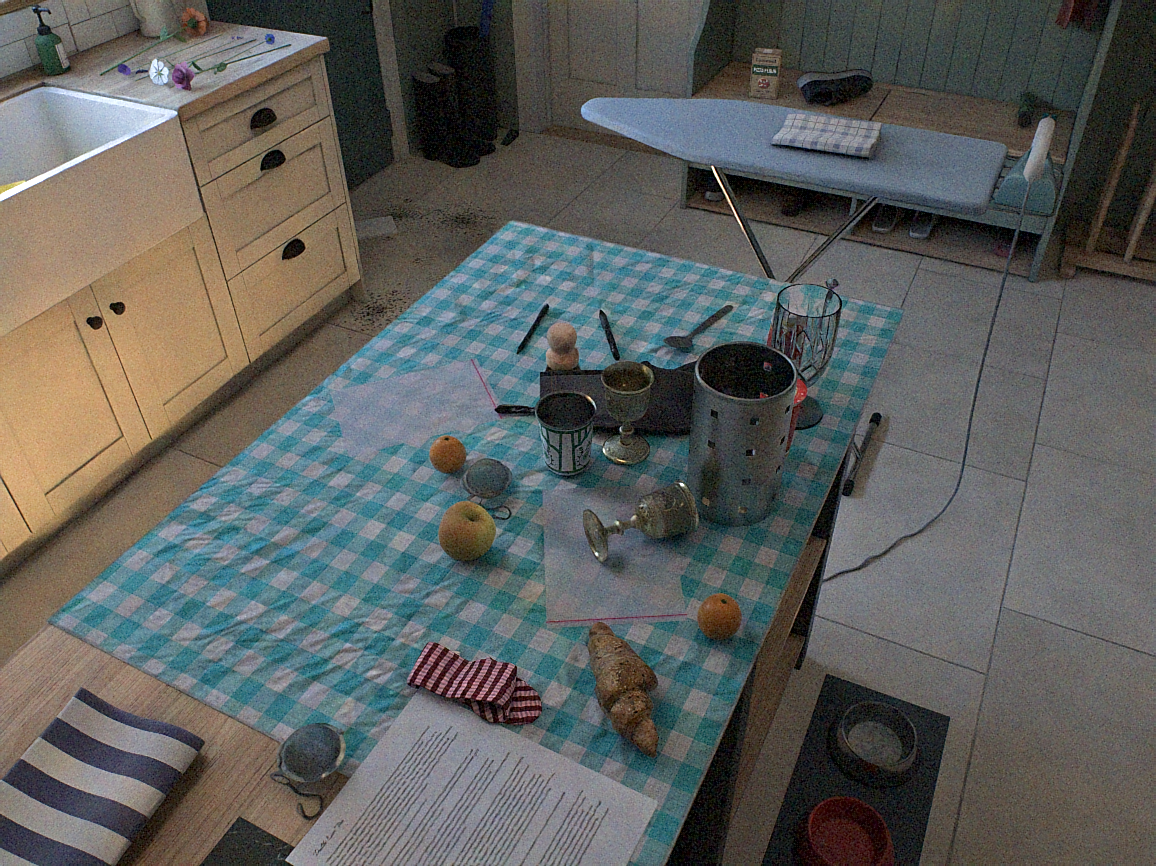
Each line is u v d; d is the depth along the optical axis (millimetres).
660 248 3579
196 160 2465
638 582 1113
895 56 3517
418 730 964
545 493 1233
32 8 2463
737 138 2188
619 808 895
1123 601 2226
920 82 3531
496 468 1241
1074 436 2694
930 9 3368
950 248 3483
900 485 2551
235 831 883
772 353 1138
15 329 2130
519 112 4439
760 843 1794
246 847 871
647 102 2373
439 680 997
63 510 2463
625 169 4129
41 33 2498
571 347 1386
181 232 2488
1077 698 2023
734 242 3605
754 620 1066
